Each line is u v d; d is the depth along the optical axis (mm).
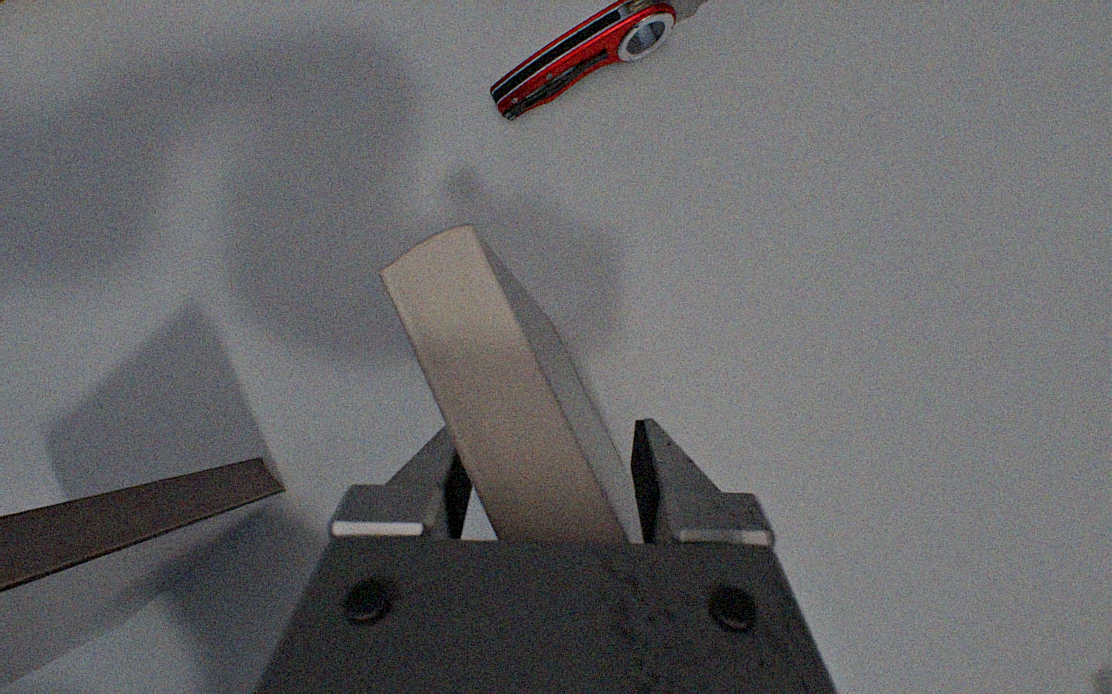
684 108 304
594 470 111
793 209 295
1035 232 285
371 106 318
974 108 291
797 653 64
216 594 305
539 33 314
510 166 309
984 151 289
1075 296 281
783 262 294
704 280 296
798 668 63
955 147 291
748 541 88
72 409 320
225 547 307
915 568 278
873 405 285
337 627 66
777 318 292
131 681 305
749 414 289
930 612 276
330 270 313
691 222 299
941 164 291
